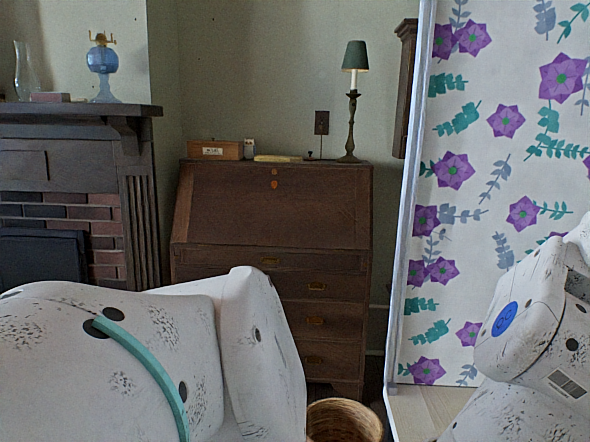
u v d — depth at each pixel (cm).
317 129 209.9
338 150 212.6
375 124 208.3
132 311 15.9
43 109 152.3
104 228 187.1
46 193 184.1
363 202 178.7
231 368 20.2
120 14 163.9
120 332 14.2
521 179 73.4
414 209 73.9
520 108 70.2
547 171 72.7
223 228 178.0
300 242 175.4
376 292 232.5
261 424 20.7
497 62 68.5
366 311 183.5
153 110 162.1
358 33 197.6
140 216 181.7
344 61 181.8
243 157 206.3
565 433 27.1
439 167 73.6
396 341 81.3
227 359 20.3
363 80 203.1
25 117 169.9
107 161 177.0
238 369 20.2
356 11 195.1
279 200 180.2
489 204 74.9
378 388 209.2
